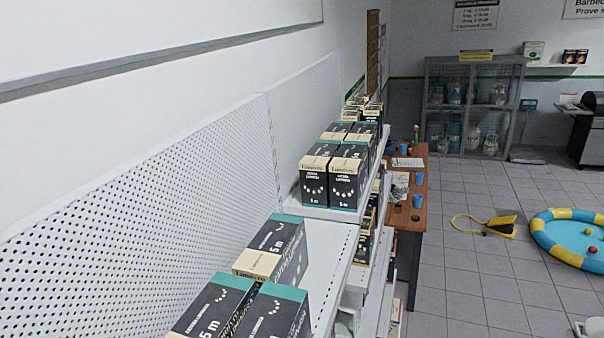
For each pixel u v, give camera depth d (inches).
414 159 127.51
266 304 25.25
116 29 23.74
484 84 198.52
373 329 61.15
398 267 107.66
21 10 17.85
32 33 18.51
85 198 19.42
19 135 18.72
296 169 53.67
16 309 16.21
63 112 21.05
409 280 98.99
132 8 24.87
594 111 160.33
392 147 132.15
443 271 118.70
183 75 31.54
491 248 127.03
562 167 179.48
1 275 15.48
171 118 30.51
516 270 115.51
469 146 206.77
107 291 21.37
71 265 18.92
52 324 18.02
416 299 108.58
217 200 32.79
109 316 23.21
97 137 23.52
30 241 16.65
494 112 183.46
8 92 17.99
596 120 160.51
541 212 137.37
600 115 159.84
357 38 108.88
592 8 163.80
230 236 35.73
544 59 181.64
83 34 21.42
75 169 22.15
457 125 203.01
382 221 64.67
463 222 143.62
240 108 35.51
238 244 37.54
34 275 16.95
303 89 53.68
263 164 41.98
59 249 18.14
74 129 21.85
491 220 138.49
